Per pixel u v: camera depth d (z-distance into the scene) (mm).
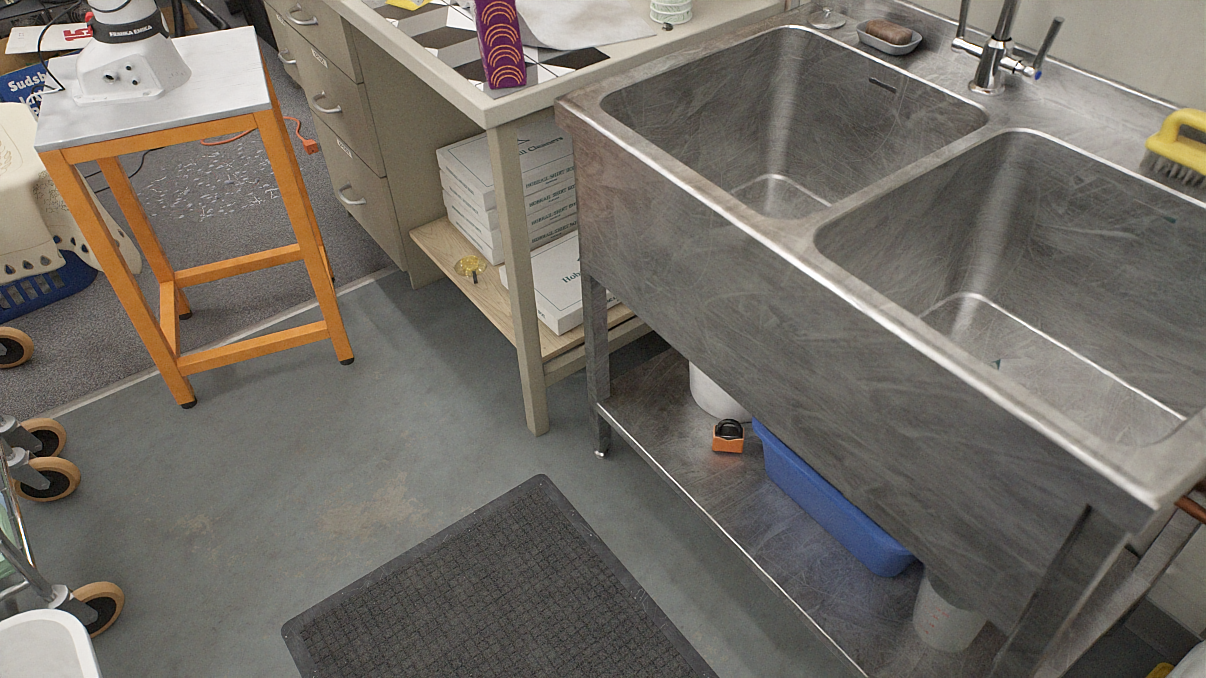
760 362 1212
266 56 3517
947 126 1368
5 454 1796
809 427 1181
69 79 1792
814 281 1029
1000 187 1318
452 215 2268
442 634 1659
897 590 1490
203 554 1811
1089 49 1245
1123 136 1232
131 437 2051
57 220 2278
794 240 1077
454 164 2114
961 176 1254
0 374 2217
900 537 1119
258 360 2229
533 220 2156
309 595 1734
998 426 889
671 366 1896
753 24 1533
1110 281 1251
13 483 1846
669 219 1246
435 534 1828
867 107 1482
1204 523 1312
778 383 1197
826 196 1646
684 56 1454
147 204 2761
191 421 2082
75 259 2390
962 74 1380
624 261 1414
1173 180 1149
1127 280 1229
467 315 2336
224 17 3806
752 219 1112
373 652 1636
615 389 1850
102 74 1692
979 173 1282
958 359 919
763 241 1079
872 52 1445
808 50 1539
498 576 1746
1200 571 1469
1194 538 1450
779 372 1183
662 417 1789
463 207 2170
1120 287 1242
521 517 1848
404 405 2102
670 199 1210
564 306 1968
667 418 1787
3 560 1508
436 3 1682
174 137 1684
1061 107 1294
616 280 1467
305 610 1709
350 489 1922
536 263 2086
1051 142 1239
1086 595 943
